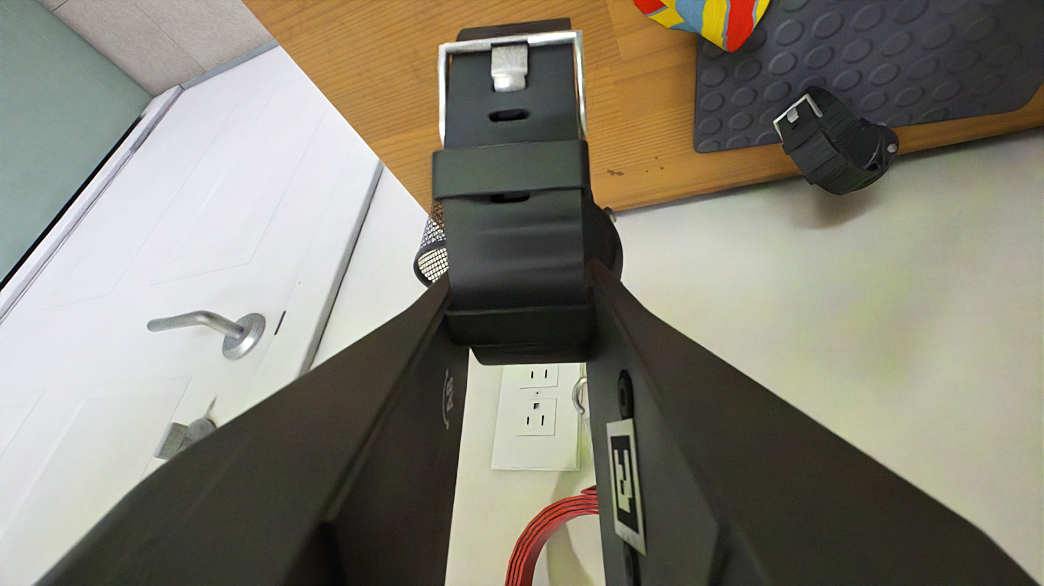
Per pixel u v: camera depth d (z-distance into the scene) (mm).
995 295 292
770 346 331
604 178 401
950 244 318
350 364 60
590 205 127
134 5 1206
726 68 305
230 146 991
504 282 72
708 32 271
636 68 313
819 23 276
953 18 267
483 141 72
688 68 309
